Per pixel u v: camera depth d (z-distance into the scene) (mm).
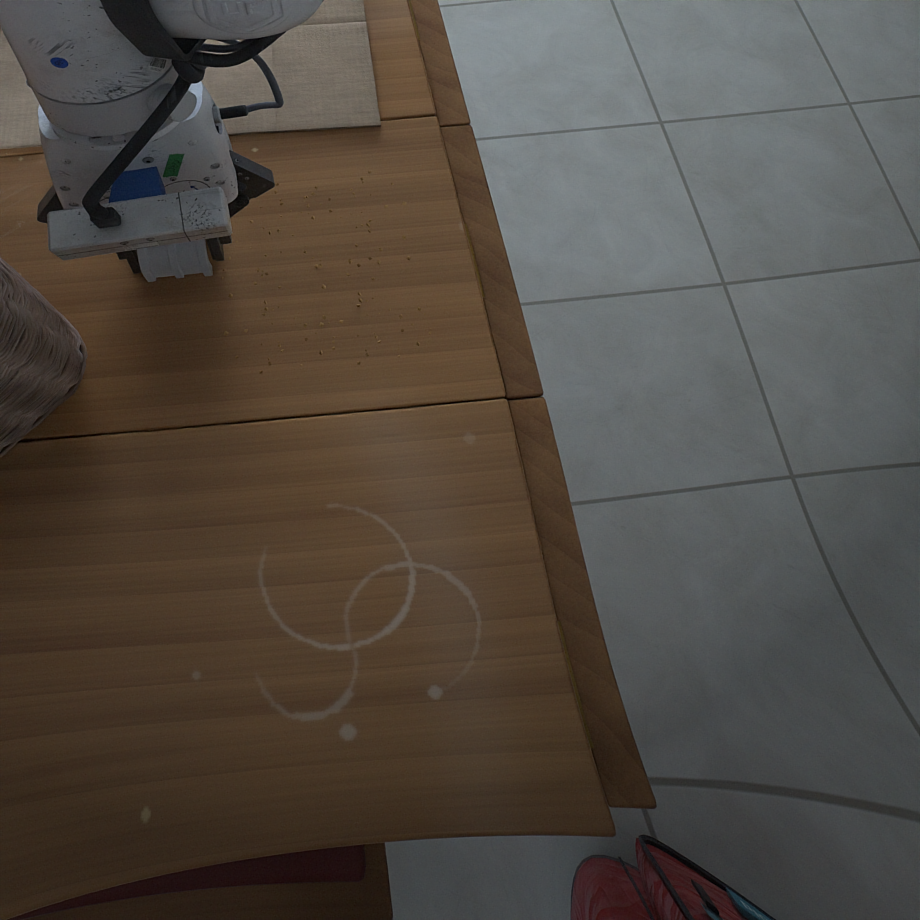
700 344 1243
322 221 613
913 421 1166
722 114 1439
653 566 1094
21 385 457
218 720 460
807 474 1140
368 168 633
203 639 481
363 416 543
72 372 526
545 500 533
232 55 412
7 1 384
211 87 673
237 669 472
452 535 503
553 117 1453
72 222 461
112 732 460
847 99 1440
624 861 958
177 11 377
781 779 995
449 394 547
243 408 549
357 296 584
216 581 497
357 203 619
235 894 651
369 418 542
